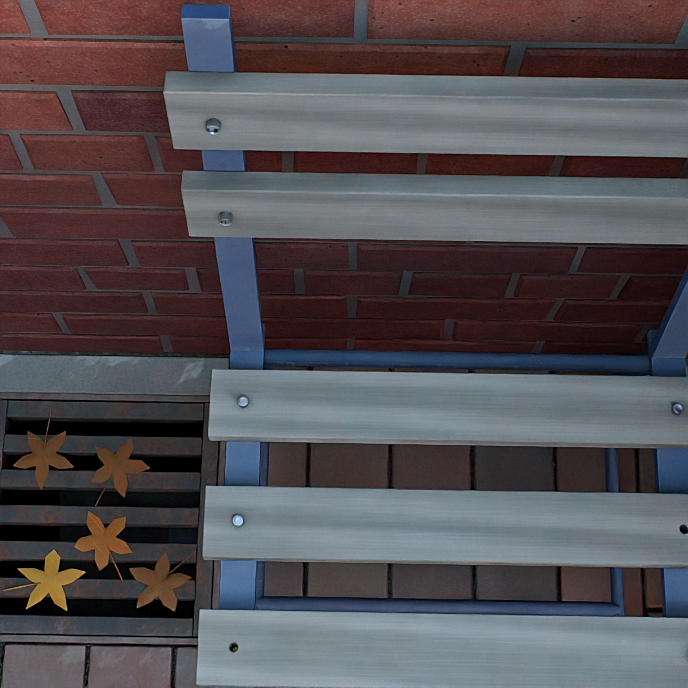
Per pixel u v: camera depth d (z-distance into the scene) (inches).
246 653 43.27
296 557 44.23
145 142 43.08
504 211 37.75
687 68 37.72
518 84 33.42
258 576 55.12
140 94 39.85
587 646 43.33
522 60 37.76
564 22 35.47
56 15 35.64
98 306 58.16
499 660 43.19
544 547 44.32
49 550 62.03
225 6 32.07
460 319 59.46
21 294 56.89
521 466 63.31
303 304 57.43
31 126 41.80
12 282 55.41
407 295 56.63
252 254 41.39
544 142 34.84
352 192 37.09
